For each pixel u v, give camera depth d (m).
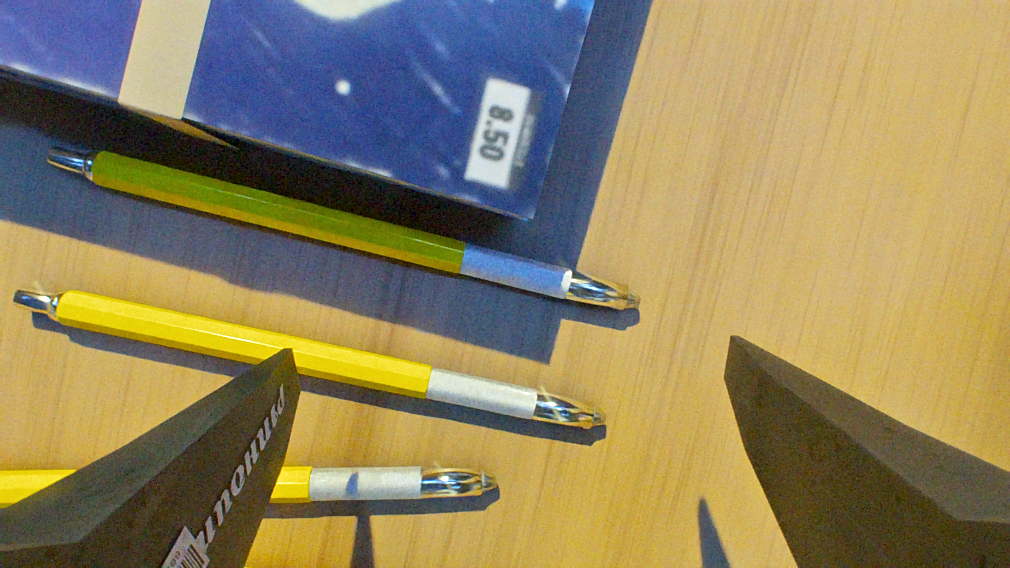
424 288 0.166
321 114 0.127
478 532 0.171
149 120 0.158
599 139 0.167
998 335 0.179
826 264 0.174
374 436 0.168
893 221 0.175
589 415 0.164
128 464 0.086
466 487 0.162
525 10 0.128
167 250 0.160
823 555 0.096
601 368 0.171
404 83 0.128
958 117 0.174
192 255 0.161
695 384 0.173
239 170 0.160
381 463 0.168
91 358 0.161
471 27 0.128
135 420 0.163
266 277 0.163
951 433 0.180
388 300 0.166
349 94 0.127
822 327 0.175
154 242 0.160
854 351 0.176
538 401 0.163
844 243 0.174
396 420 0.168
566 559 0.174
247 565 0.167
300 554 0.168
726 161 0.170
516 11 0.128
